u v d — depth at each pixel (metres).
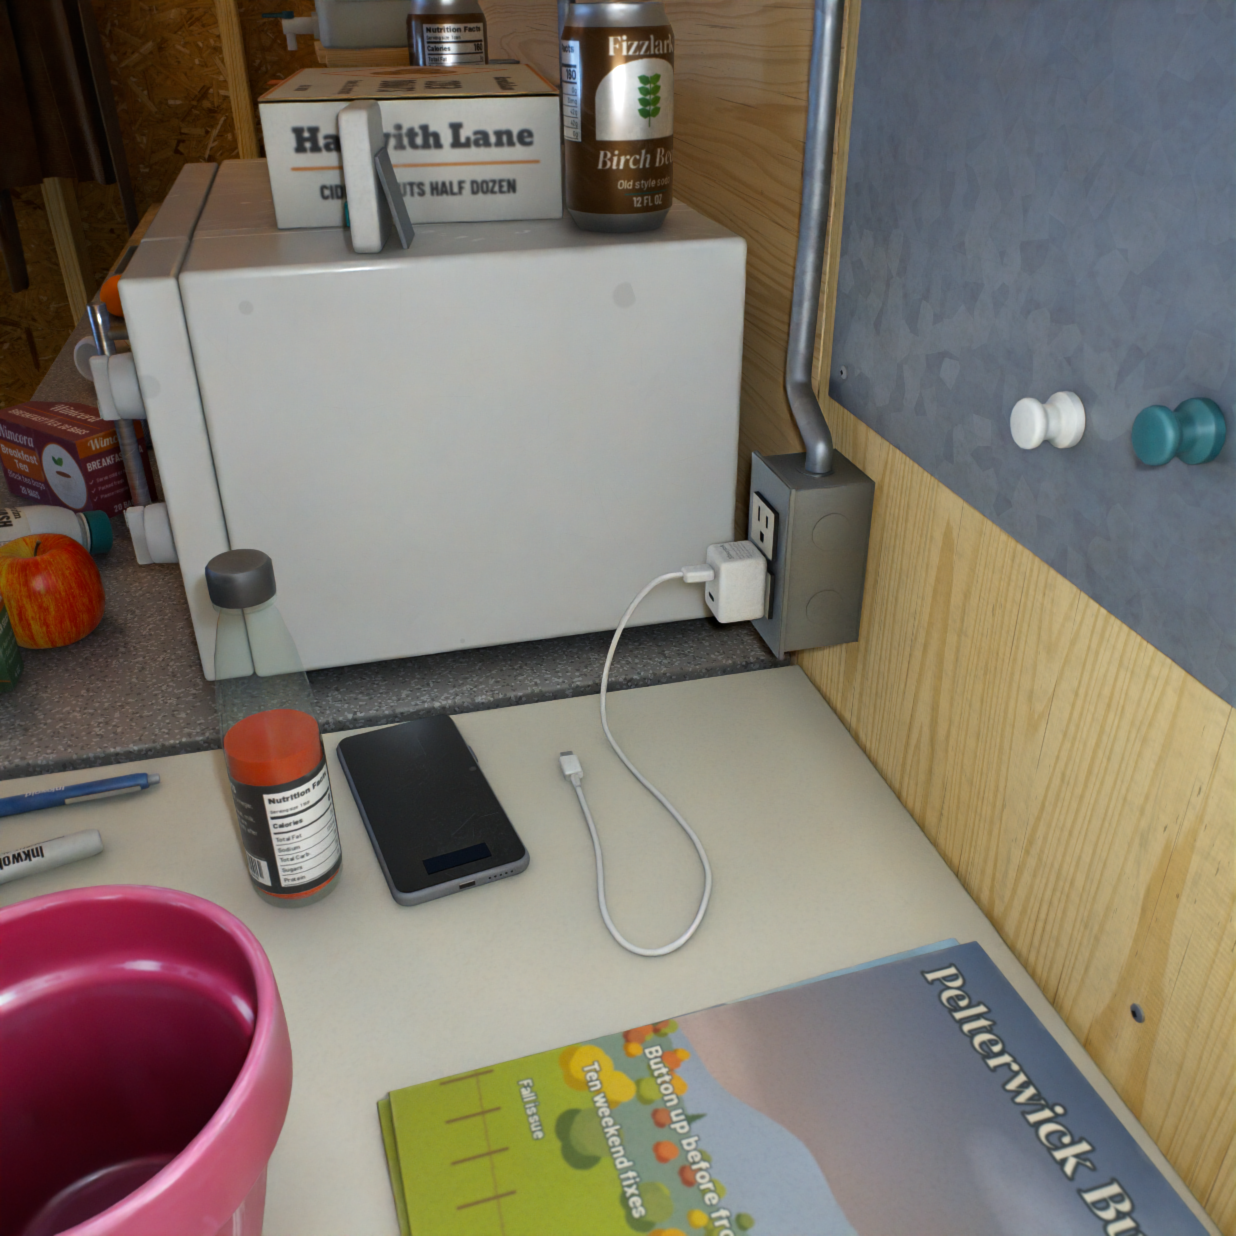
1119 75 0.394
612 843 0.610
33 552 0.792
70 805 0.643
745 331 0.795
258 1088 0.335
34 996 0.403
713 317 0.691
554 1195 0.423
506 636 0.763
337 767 0.672
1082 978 0.492
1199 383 0.376
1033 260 0.455
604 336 0.680
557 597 0.758
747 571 0.648
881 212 0.574
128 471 0.785
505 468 0.705
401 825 0.610
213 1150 0.316
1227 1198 0.419
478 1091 0.463
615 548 0.751
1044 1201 0.419
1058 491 0.459
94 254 2.576
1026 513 0.483
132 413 0.675
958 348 0.519
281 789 0.530
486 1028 0.503
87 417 0.993
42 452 0.976
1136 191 0.393
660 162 0.672
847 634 0.672
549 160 0.713
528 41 1.412
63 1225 0.413
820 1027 0.489
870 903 0.568
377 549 0.710
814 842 0.609
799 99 0.659
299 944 0.549
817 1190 0.424
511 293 0.655
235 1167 0.327
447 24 0.907
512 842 0.597
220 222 0.734
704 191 0.841
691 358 0.701
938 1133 0.444
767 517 0.646
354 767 0.656
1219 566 0.377
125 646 0.797
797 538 0.631
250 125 2.405
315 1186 0.438
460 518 0.714
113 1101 0.426
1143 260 0.394
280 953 0.544
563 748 0.686
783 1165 0.433
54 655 0.787
